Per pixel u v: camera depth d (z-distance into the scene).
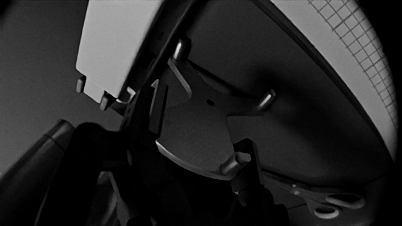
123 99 0.246
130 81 0.222
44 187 0.193
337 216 0.266
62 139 0.206
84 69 0.196
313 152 0.221
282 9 0.141
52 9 0.518
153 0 0.129
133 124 0.080
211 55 0.191
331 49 0.145
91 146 0.059
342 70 0.152
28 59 0.398
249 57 0.179
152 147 0.075
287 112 0.201
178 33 0.187
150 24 0.143
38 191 0.183
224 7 0.158
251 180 0.122
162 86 0.099
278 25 0.152
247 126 0.232
